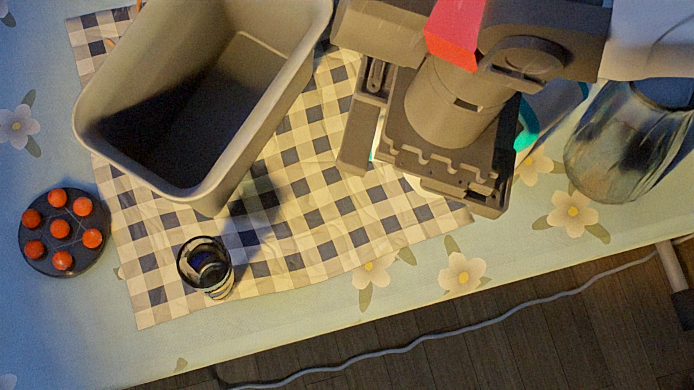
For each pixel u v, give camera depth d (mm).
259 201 914
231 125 934
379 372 1749
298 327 880
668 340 1735
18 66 971
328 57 952
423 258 890
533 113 768
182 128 936
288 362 1764
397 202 906
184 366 881
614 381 1720
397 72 694
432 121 658
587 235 887
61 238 905
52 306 898
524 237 890
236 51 956
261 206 913
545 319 1758
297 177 919
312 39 805
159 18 832
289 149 928
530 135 774
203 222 912
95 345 885
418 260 889
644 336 1739
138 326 887
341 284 887
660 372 1720
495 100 623
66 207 913
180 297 892
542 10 514
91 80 807
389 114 678
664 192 894
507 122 725
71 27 979
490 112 639
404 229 898
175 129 936
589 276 1776
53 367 882
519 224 893
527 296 1772
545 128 778
